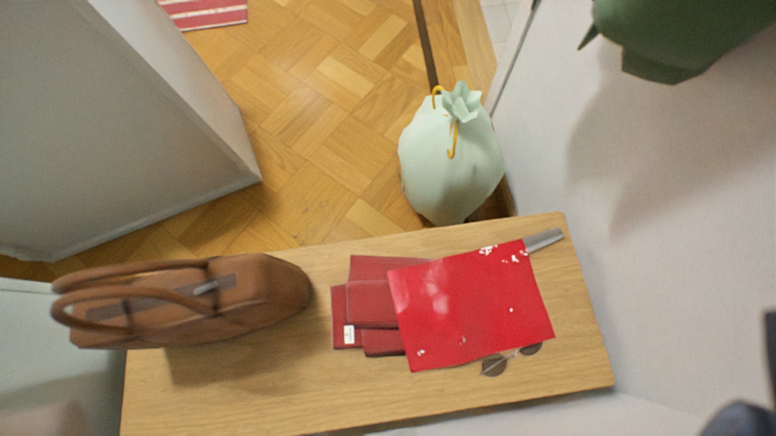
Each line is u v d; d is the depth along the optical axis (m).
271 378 0.619
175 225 1.187
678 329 0.503
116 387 0.662
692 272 0.465
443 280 0.637
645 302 0.563
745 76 0.365
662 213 0.502
